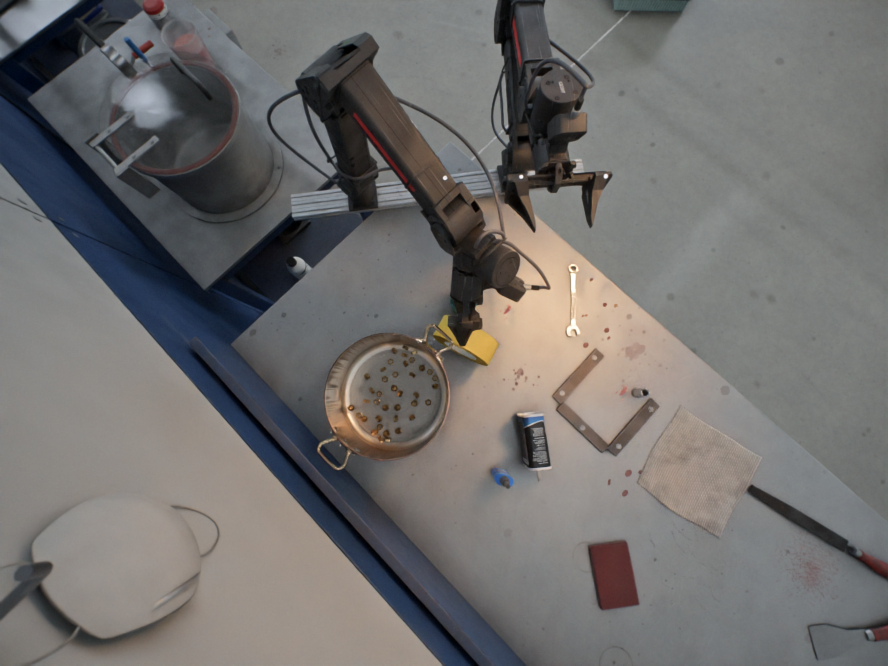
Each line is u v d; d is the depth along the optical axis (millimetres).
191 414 563
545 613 737
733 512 765
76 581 254
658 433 795
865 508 763
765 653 720
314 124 1051
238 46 1174
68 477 334
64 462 343
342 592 511
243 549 432
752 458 782
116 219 1005
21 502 289
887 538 753
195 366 696
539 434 728
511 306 848
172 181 850
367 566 616
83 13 1147
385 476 786
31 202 695
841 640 717
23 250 554
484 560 755
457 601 703
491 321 843
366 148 662
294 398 818
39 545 262
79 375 444
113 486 363
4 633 225
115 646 264
